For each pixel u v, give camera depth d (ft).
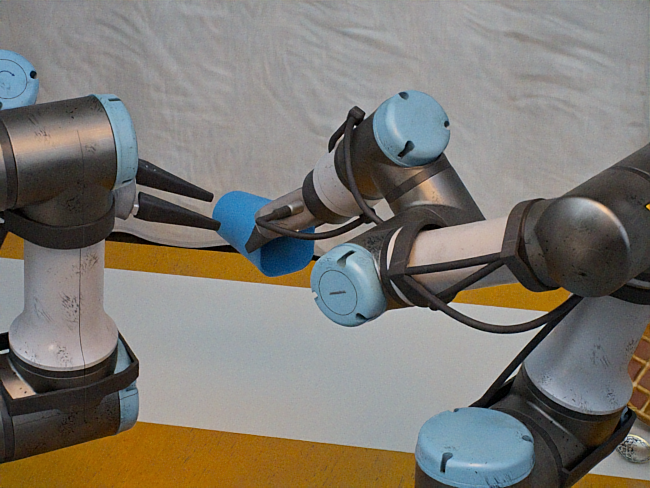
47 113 3.928
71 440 4.393
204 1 6.462
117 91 6.746
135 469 5.306
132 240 7.068
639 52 6.162
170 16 6.504
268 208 4.657
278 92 6.582
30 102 4.518
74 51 6.679
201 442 5.463
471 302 6.444
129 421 4.456
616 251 3.520
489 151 6.452
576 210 3.548
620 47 6.168
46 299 4.168
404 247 3.923
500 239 3.752
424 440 3.946
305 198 4.666
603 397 4.101
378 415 5.633
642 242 3.557
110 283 6.556
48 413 4.304
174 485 5.222
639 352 5.621
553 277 3.658
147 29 6.533
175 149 6.723
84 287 4.167
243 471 5.303
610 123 6.309
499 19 6.208
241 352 6.038
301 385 5.818
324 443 5.466
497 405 4.194
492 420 4.030
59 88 6.743
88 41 6.668
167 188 5.166
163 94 6.635
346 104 6.498
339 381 5.848
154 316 6.296
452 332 6.204
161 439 5.477
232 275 6.643
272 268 5.049
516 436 3.963
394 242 3.957
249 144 6.710
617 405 4.127
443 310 3.800
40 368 4.246
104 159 3.956
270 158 6.724
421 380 5.862
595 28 6.179
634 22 6.116
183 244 6.885
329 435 5.509
